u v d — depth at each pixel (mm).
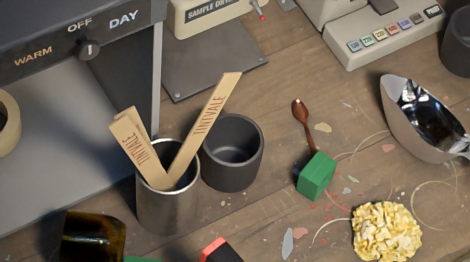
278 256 1666
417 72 1856
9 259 1634
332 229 1695
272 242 1677
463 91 1843
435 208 1726
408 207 1724
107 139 1735
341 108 1809
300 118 1790
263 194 1718
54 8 1329
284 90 1819
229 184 1681
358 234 1669
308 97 1816
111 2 1339
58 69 1795
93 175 1701
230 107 1795
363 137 1784
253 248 1670
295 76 1835
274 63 1846
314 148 1764
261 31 1877
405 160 1767
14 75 1346
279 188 1725
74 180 1694
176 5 1616
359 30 1842
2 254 1637
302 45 1868
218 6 1653
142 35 1487
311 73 1840
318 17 1853
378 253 1651
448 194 1741
